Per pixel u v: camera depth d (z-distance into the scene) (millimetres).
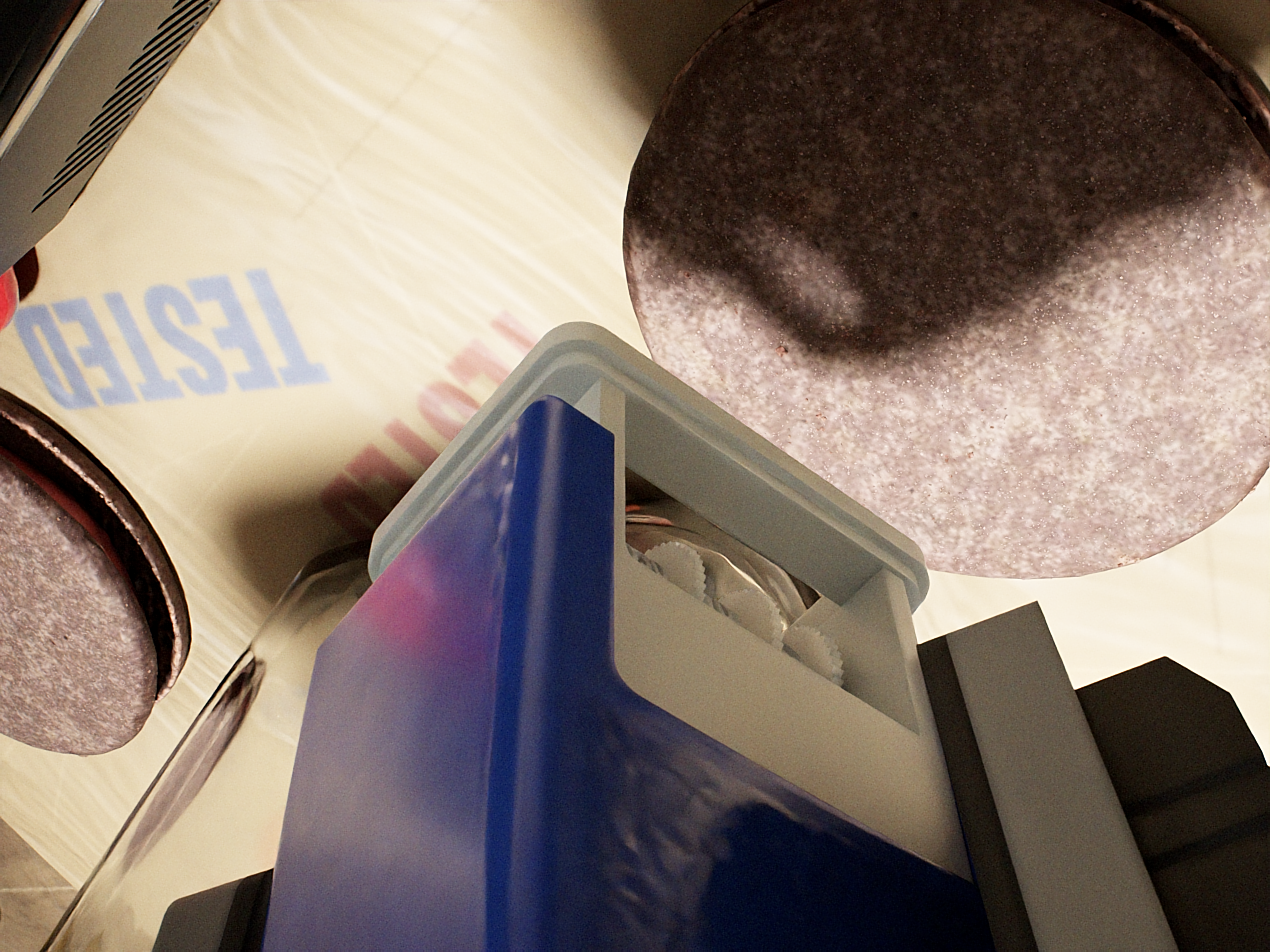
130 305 200
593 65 164
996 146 144
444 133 173
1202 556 183
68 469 218
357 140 176
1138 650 193
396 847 75
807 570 116
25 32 114
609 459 95
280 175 182
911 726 103
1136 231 145
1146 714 81
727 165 151
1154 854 72
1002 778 74
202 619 235
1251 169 140
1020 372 158
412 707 83
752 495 112
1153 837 73
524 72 166
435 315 189
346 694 93
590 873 67
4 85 118
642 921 67
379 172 178
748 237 156
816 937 75
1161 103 137
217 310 197
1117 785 77
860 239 153
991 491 167
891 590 115
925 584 120
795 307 159
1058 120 141
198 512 221
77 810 282
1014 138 143
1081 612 192
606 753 74
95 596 216
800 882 78
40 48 116
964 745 78
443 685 82
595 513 89
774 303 160
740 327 162
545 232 178
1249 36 146
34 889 310
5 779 284
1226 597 185
